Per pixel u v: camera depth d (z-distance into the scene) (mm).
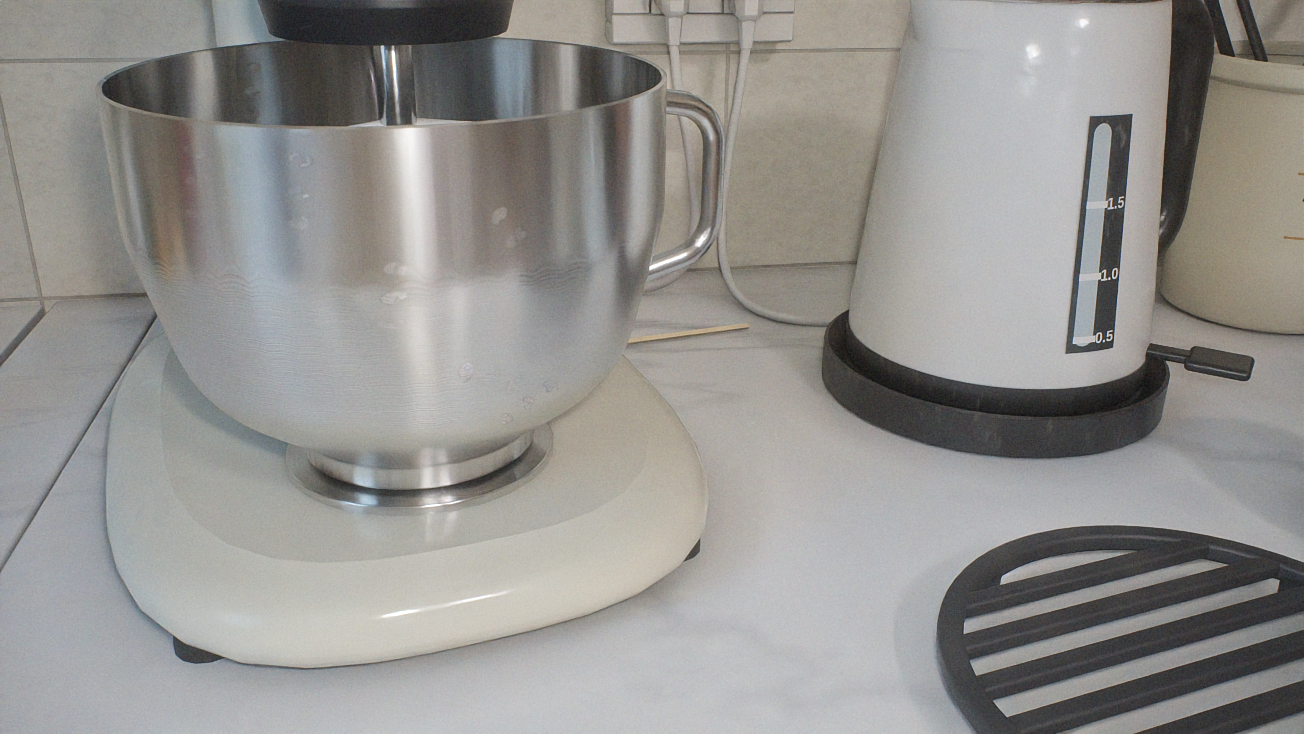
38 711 386
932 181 549
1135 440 574
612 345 425
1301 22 825
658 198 419
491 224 355
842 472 546
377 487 440
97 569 464
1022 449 556
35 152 714
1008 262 540
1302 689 377
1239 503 523
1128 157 530
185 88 461
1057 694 400
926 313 565
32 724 380
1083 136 521
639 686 401
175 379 547
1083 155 523
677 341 694
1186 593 429
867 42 777
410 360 369
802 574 466
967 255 546
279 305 357
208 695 394
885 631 432
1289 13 821
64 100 705
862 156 808
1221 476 546
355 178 338
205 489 451
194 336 384
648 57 756
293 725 381
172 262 367
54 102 705
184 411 515
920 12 528
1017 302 544
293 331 362
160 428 500
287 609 390
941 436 565
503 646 421
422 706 390
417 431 389
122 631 426
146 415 515
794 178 805
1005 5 512
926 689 401
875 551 483
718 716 387
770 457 559
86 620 432
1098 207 532
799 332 710
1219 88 699
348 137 333
